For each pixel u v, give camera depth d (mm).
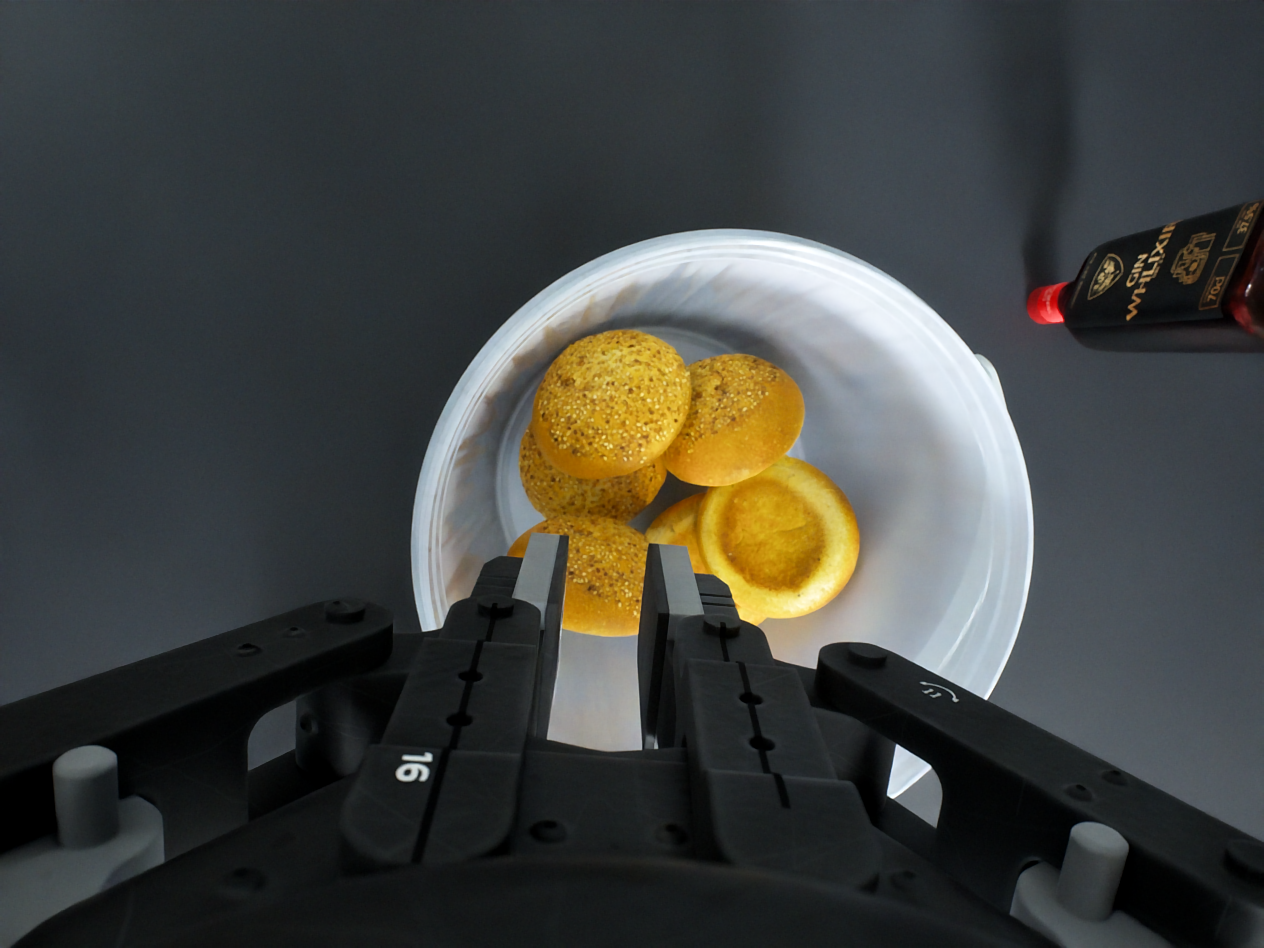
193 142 443
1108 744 539
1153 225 508
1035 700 530
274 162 448
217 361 455
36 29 428
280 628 110
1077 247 504
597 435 396
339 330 461
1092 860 83
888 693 110
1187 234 376
